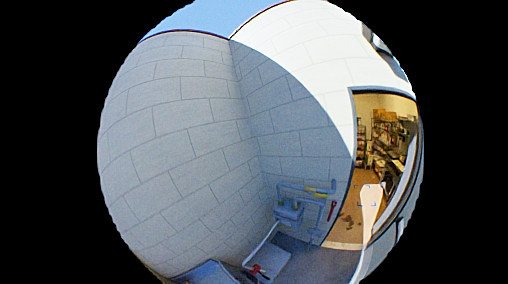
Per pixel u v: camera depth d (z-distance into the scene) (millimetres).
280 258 645
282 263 569
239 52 570
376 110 1138
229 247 581
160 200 283
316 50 274
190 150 464
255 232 880
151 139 273
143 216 150
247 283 342
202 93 495
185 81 381
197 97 472
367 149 1753
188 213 404
